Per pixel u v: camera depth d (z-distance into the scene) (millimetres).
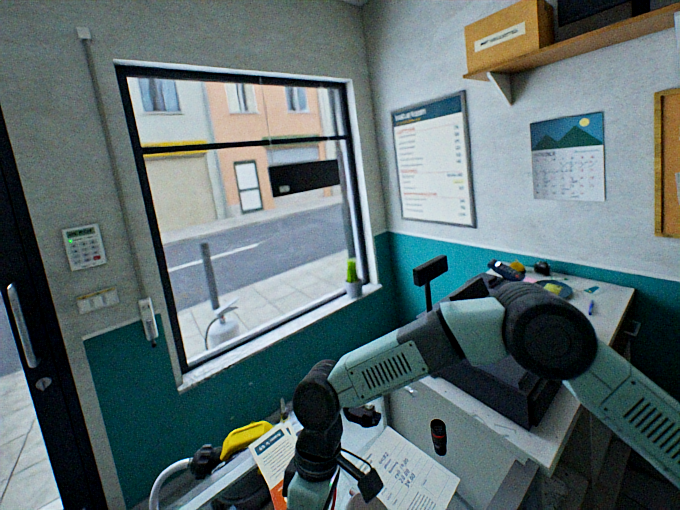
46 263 1263
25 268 1238
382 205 2526
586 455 963
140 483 1481
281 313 3349
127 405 1444
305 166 2100
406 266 2457
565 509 901
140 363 1474
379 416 823
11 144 1196
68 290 1307
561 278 1481
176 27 1552
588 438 950
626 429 322
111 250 1398
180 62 1566
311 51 2066
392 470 686
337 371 409
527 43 1273
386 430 787
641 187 1240
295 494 382
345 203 4764
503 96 1533
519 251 1691
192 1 1598
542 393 749
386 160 2426
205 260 3565
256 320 3262
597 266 1409
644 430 318
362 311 2398
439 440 697
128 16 1426
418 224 2270
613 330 1061
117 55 1402
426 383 929
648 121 1190
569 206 1458
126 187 1430
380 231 2512
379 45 2265
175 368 1571
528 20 1256
